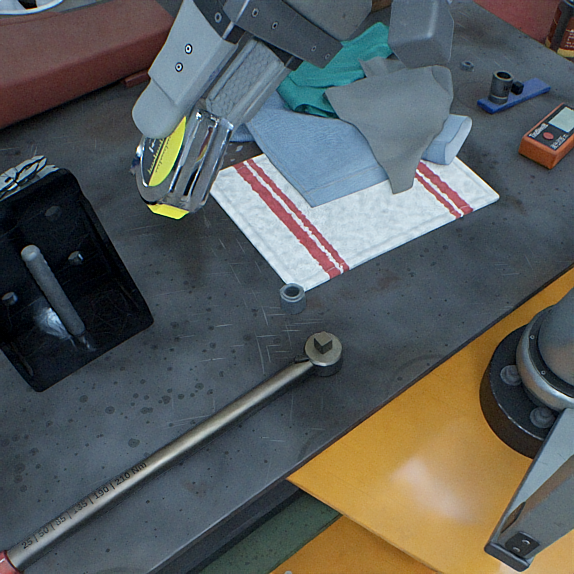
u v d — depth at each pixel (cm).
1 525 43.5
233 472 45.9
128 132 63.3
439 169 60.7
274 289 53.7
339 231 56.4
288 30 25.9
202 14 24.7
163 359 50.1
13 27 62.4
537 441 57.5
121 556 42.8
